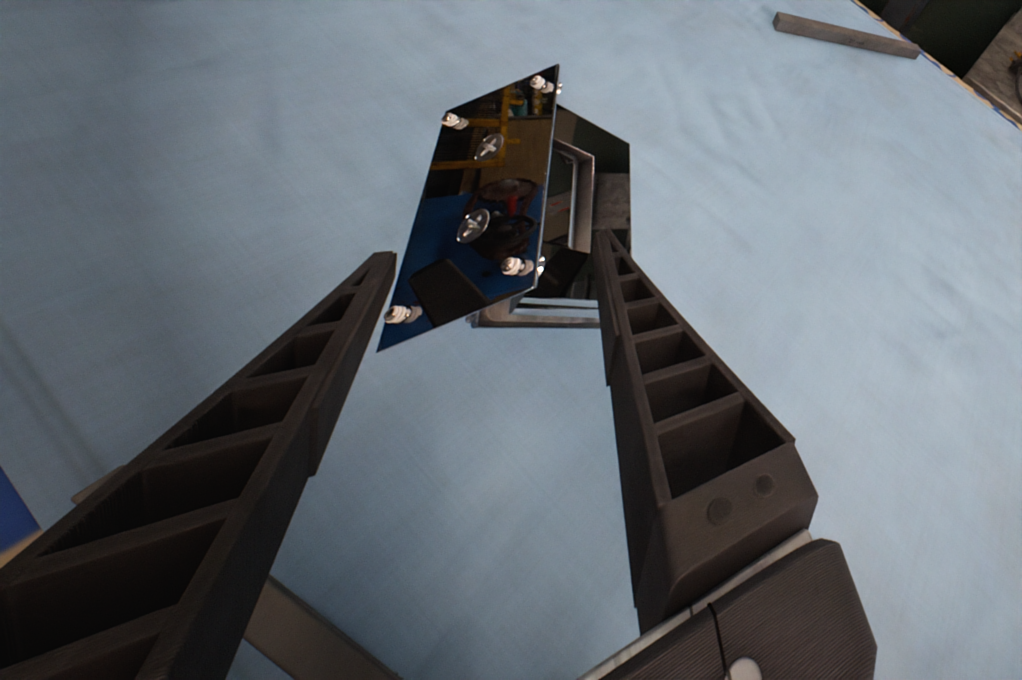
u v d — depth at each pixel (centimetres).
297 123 24.3
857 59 61.5
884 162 47.3
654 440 9.1
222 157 21.8
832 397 27.4
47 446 14.5
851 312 32.3
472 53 32.8
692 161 35.3
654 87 39.1
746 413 10.5
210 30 25.6
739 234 32.5
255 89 24.5
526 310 13.4
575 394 21.7
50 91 20.5
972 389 32.5
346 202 22.8
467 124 16.3
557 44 37.3
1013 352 36.9
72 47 22.1
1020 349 37.5
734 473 8.8
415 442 18.2
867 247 37.6
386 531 16.4
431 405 19.2
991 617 23.2
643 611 7.9
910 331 33.6
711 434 10.3
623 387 10.8
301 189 22.3
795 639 6.6
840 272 34.4
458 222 13.9
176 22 25.0
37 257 17.1
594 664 16.5
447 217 14.1
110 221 18.6
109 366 16.1
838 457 25.2
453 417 19.2
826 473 24.3
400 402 18.8
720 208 33.4
